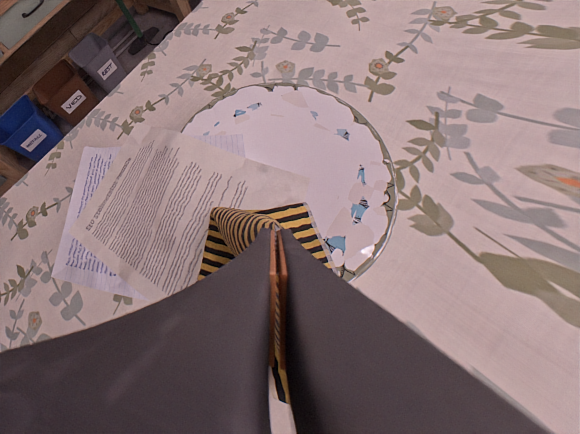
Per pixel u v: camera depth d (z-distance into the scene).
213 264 0.263
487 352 0.147
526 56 0.214
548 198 0.167
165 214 0.334
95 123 0.539
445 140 0.212
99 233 0.384
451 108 0.223
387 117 0.263
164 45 0.575
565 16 0.220
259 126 0.349
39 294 0.366
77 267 0.366
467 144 0.201
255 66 0.420
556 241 0.158
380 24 0.330
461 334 0.153
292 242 0.064
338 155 0.269
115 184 0.425
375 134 0.247
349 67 0.327
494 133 0.195
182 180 0.349
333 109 0.295
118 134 0.490
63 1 1.206
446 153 0.206
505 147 0.188
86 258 0.369
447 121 0.219
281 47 0.413
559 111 0.187
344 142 0.270
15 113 1.620
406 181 0.216
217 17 0.540
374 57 0.312
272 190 0.291
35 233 0.444
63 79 1.682
